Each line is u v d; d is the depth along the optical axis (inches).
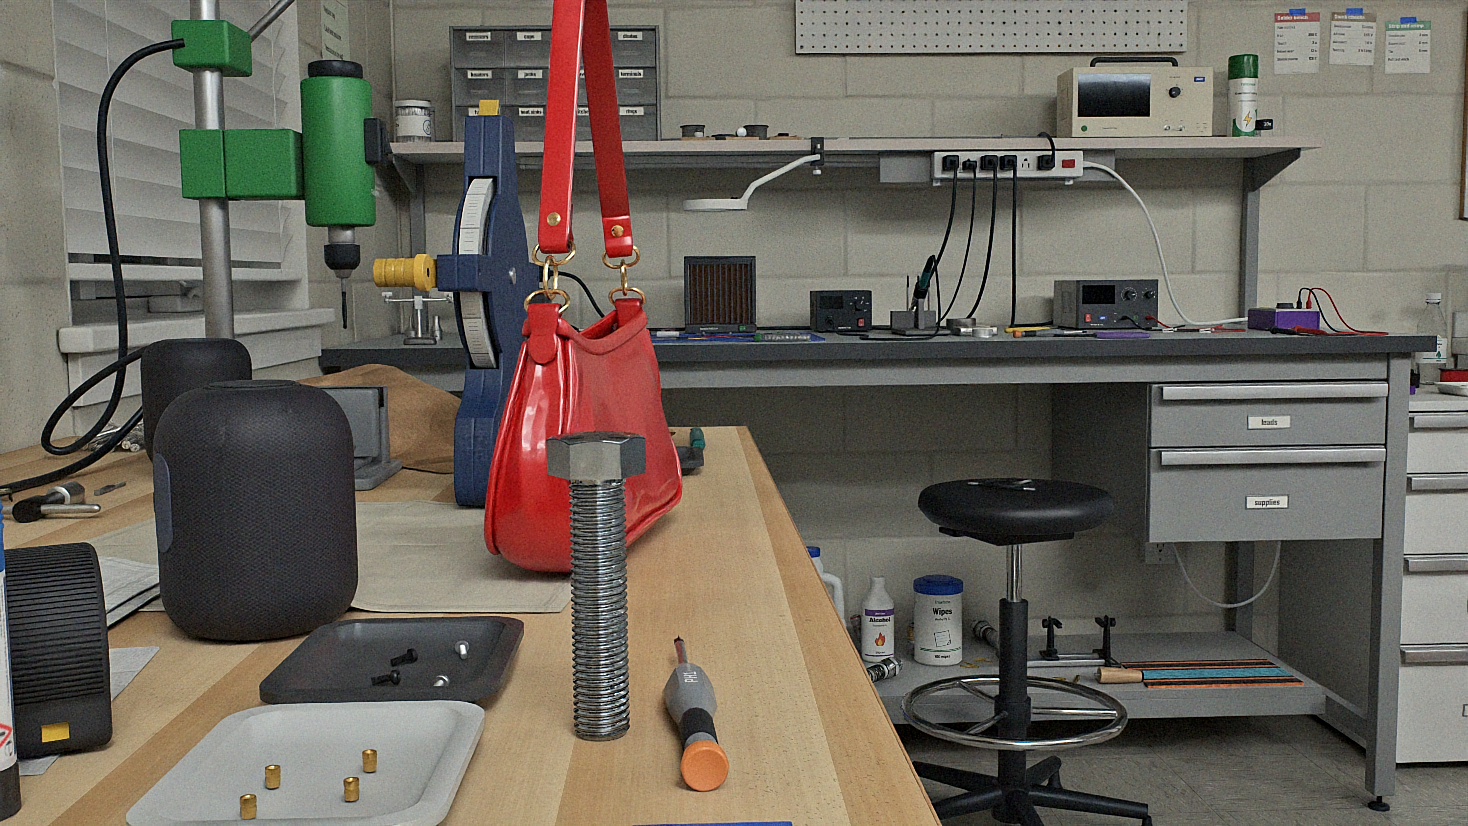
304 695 18.95
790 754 17.76
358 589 27.37
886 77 125.05
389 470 43.25
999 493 95.61
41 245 54.49
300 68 92.73
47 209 55.05
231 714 19.66
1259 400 100.47
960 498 93.59
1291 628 128.62
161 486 23.20
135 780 17.08
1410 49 126.64
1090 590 130.45
